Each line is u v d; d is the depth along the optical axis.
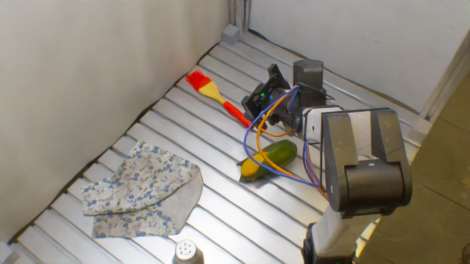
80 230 0.914
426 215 1.868
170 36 1.011
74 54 0.776
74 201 0.943
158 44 0.982
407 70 1.020
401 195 0.522
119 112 0.985
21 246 0.897
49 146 0.856
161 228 0.908
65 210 0.930
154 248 0.886
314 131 0.700
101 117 0.935
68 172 0.951
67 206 0.935
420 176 1.974
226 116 1.087
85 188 0.958
